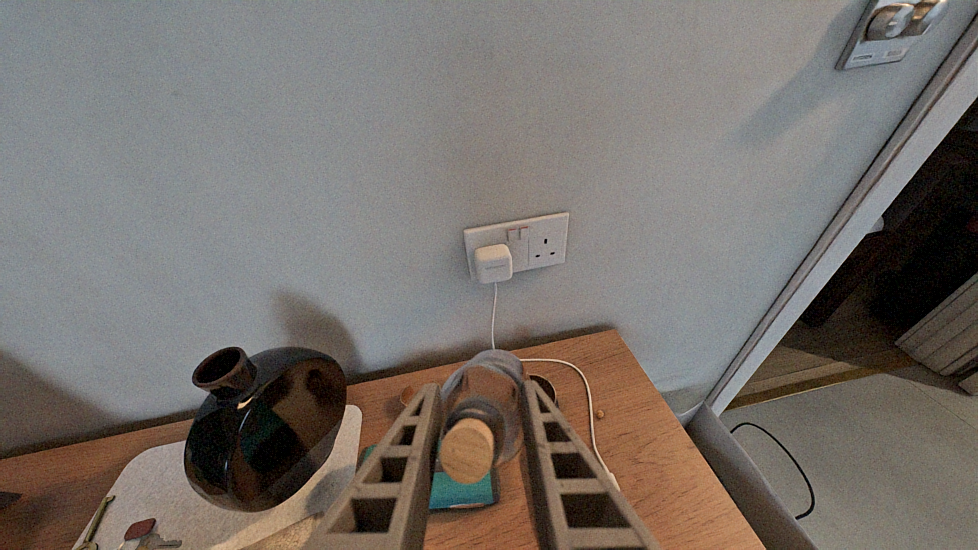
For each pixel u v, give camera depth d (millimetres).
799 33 341
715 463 794
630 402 467
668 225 476
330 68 284
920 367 1197
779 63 357
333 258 404
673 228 482
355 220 378
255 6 251
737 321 685
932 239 1190
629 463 405
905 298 1288
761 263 576
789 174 459
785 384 1191
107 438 496
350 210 369
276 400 340
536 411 97
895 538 840
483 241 421
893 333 1320
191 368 473
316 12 260
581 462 82
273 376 338
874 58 365
